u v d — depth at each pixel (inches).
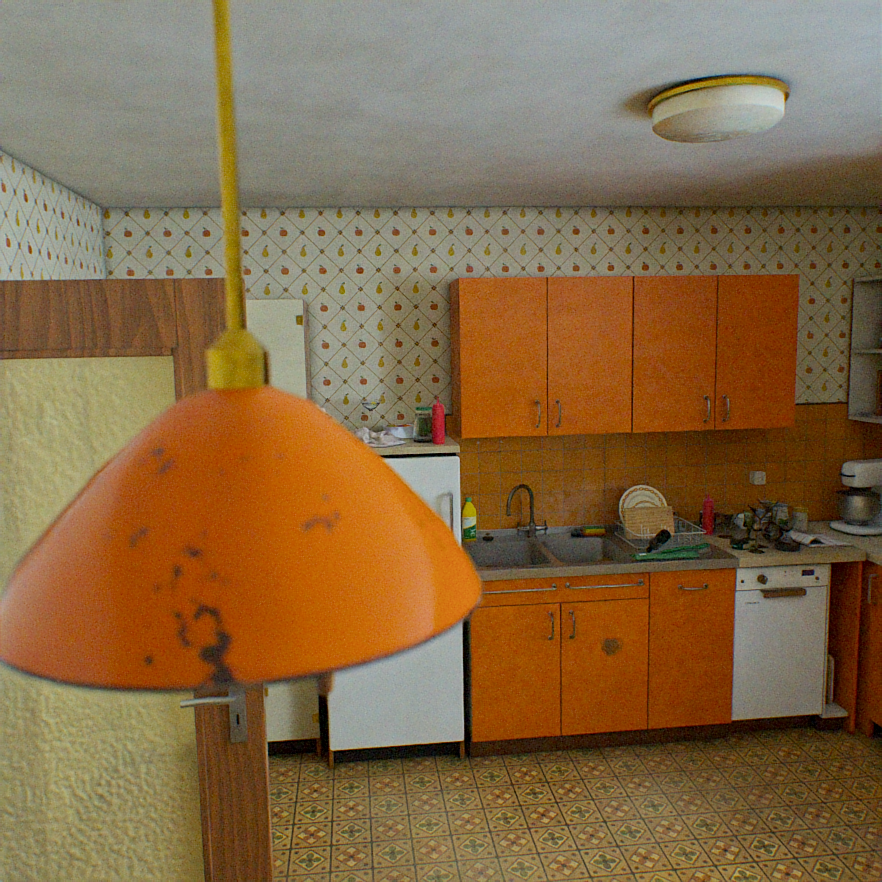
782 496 160.40
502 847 112.64
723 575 136.19
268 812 73.32
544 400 139.64
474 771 132.94
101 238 139.50
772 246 154.15
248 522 17.91
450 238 147.20
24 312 65.77
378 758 137.25
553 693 135.36
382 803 124.15
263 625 16.68
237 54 68.94
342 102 82.96
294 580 17.32
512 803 123.42
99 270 137.77
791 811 119.81
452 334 145.98
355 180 121.49
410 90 79.54
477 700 134.00
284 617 16.87
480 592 21.76
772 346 143.07
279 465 19.12
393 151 104.06
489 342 137.34
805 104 87.04
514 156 108.19
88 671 16.38
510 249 148.66
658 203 147.02
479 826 117.68
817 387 158.66
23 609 18.02
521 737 135.68
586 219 149.55
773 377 143.79
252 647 16.46
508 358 138.04
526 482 154.18
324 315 146.37
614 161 112.39
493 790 127.14
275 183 122.46
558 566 132.07
